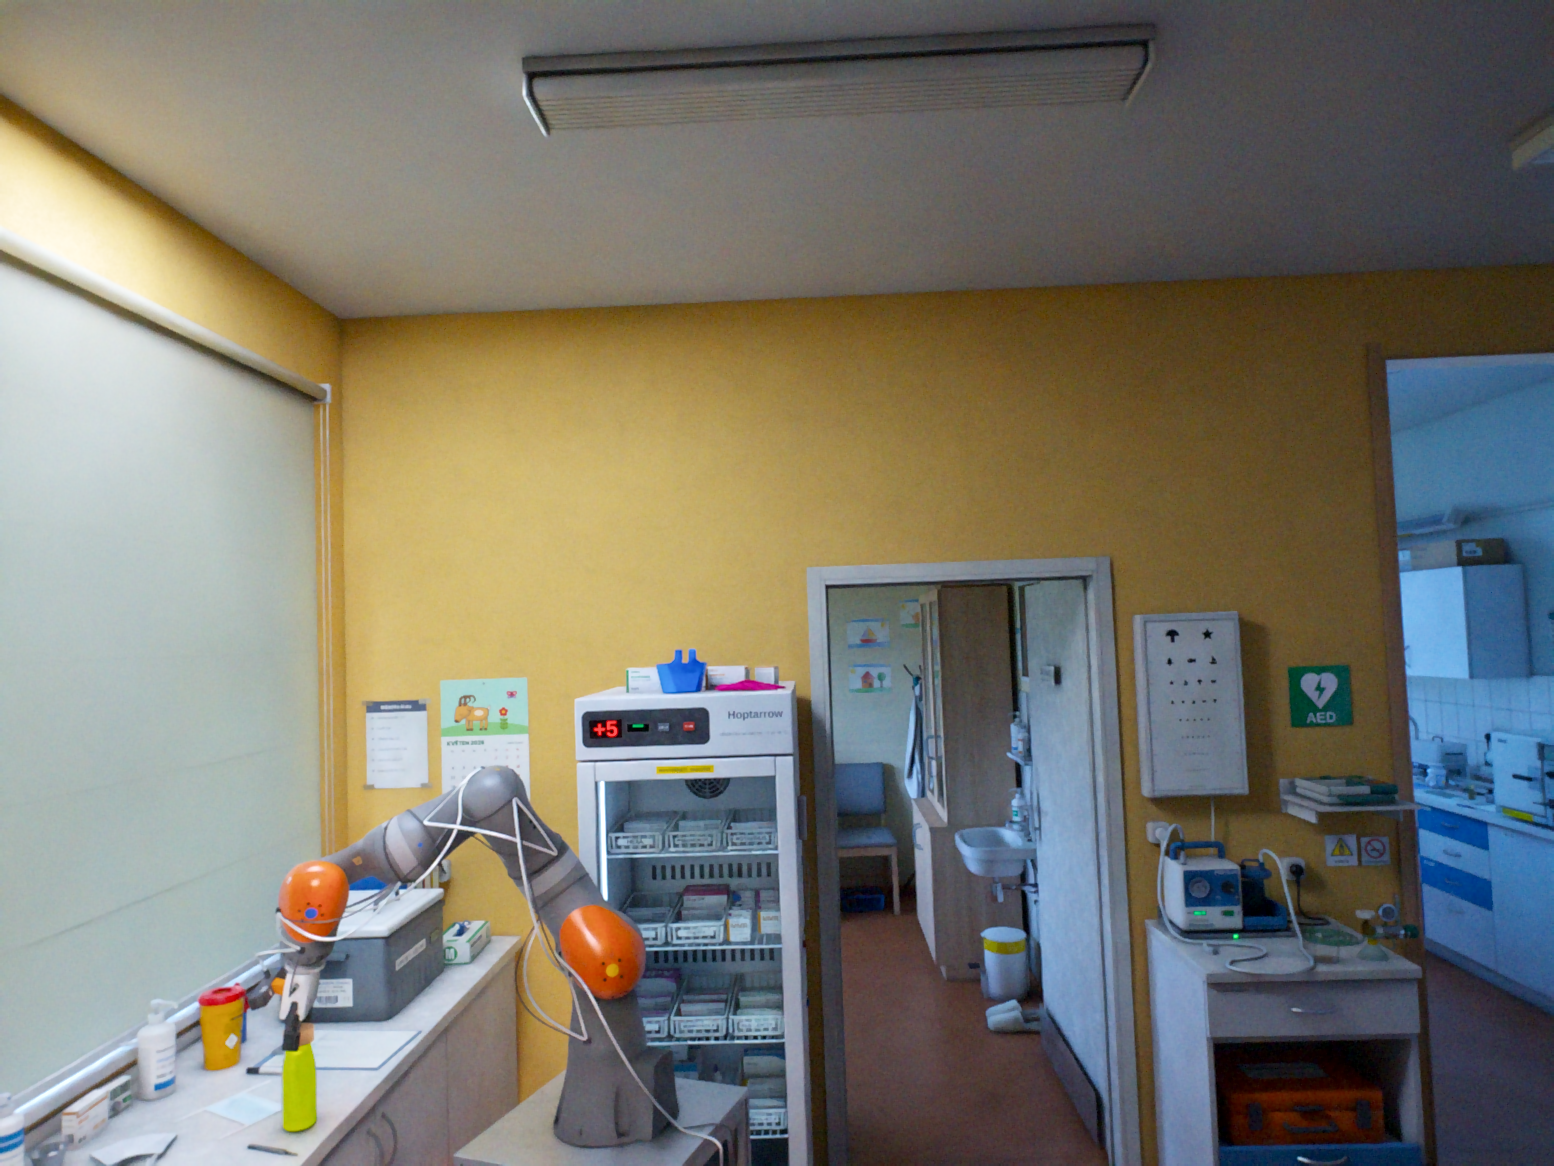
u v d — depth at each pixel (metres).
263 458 2.933
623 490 3.420
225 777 2.679
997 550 3.368
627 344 3.443
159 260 2.509
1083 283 3.387
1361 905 3.275
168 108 2.104
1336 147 2.465
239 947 2.712
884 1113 3.787
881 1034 4.527
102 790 2.218
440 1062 2.653
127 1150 1.938
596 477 3.425
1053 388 3.387
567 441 3.434
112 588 2.277
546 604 3.410
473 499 3.436
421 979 2.810
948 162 2.471
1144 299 3.391
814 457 3.403
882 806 6.890
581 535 3.417
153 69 1.962
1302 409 3.356
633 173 2.471
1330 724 3.301
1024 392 3.390
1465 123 2.367
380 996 2.603
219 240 2.772
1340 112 2.294
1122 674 3.335
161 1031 2.205
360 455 3.456
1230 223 2.916
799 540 3.392
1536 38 2.024
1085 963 3.626
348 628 3.429
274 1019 2.644
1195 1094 2.876
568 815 3.375
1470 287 3.356
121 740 2.286
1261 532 3.342
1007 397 3.391
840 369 3.414
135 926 2.307
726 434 3.417
